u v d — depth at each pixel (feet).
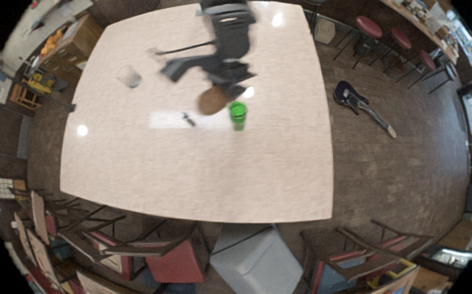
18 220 1.911
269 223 2.581
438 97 5.012
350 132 4.698
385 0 2.413
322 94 2.105
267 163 1.955
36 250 1.778
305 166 1.941
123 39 2.403
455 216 3.702
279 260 1.978
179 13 2.468
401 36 3.246
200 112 1.071
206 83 2.149
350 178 4.449
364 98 4.762
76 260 3.847
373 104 4.870
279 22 2.365
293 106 2.075
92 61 2.347
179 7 2.514
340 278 2.538
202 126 2.043
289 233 4.216
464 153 4.369
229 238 2.755
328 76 5.052
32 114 5.042
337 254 2.840
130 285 3.808
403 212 4.140
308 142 1.991
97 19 3.161
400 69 4.713
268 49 2.244
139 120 2.076
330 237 4.146
